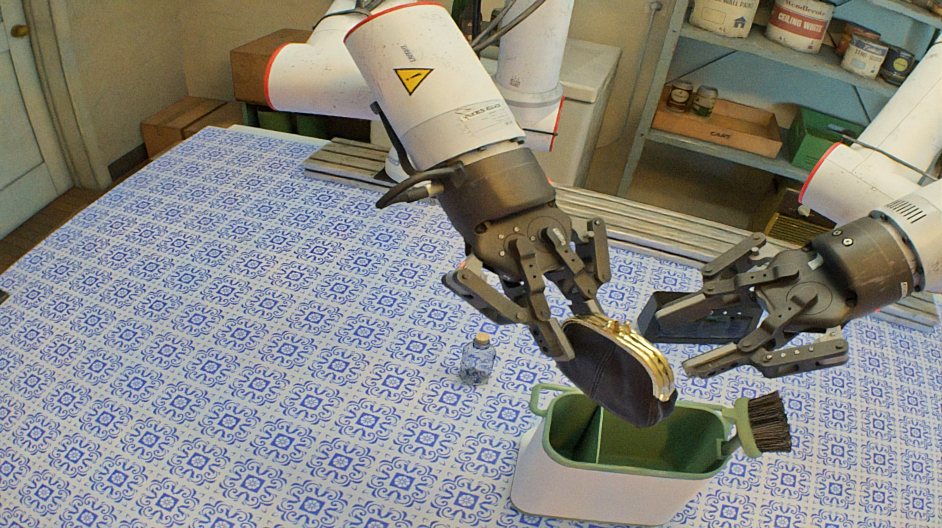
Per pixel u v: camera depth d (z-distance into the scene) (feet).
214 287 2.934
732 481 2.296
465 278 1.323
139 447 2.186
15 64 5.721
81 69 6.360
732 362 1.262
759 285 1.322
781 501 2.217
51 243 3.085
